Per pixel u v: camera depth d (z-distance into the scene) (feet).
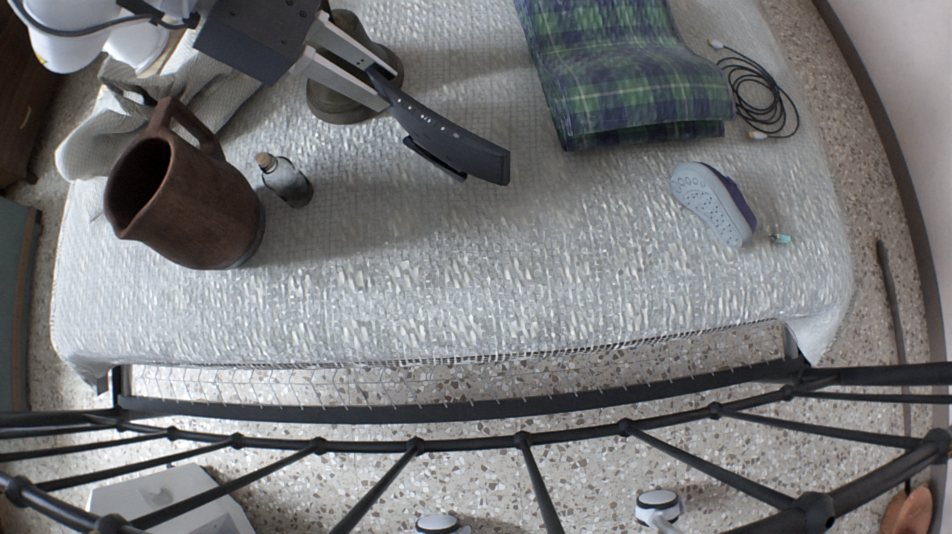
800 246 1.479
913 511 2.404
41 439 2.810
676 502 2.601
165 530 1.876
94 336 1.382
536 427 3.032
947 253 2.837
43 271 3.275
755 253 1.469
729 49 1.676
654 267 1.458
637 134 1.452
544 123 1.579
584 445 2.999
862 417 2.972
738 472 2.916
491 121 1.579
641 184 1.555
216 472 2.891
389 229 1.481
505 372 3.123
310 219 1.492
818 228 1.526
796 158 1.574
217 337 1.397
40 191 3.529
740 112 1.603
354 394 3.076
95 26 0.532
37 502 0.458
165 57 1.666
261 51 0.907
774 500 0.616
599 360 3.141
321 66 1.096
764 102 1.662
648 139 1.463
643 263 1.487
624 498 2.898
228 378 3.080
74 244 1.468
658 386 2.040
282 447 1.610
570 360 3.142
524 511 2.885
